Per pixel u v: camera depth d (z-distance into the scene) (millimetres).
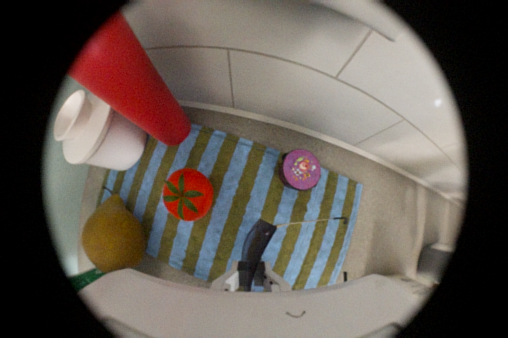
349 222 173
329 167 188
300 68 99
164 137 142
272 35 75
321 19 54
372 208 183
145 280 59
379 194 188
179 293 57
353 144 187
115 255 87
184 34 79
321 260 161
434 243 167
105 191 154
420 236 182
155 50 94
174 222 157
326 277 157
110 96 61
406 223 184
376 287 53
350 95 107
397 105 89
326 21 54
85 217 145
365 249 171
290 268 158
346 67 81
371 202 184
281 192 173
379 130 134
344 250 165
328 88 110
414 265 170
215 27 73
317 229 168
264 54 94
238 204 167
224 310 51
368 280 61
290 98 140
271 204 170
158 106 101
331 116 147
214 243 157
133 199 157
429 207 195
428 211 193
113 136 105
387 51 53
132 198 157
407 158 157
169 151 171
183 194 125
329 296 56
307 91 123
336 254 164
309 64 92
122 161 135
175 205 122
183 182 122
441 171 136
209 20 68
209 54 101
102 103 88
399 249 174
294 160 147
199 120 186
